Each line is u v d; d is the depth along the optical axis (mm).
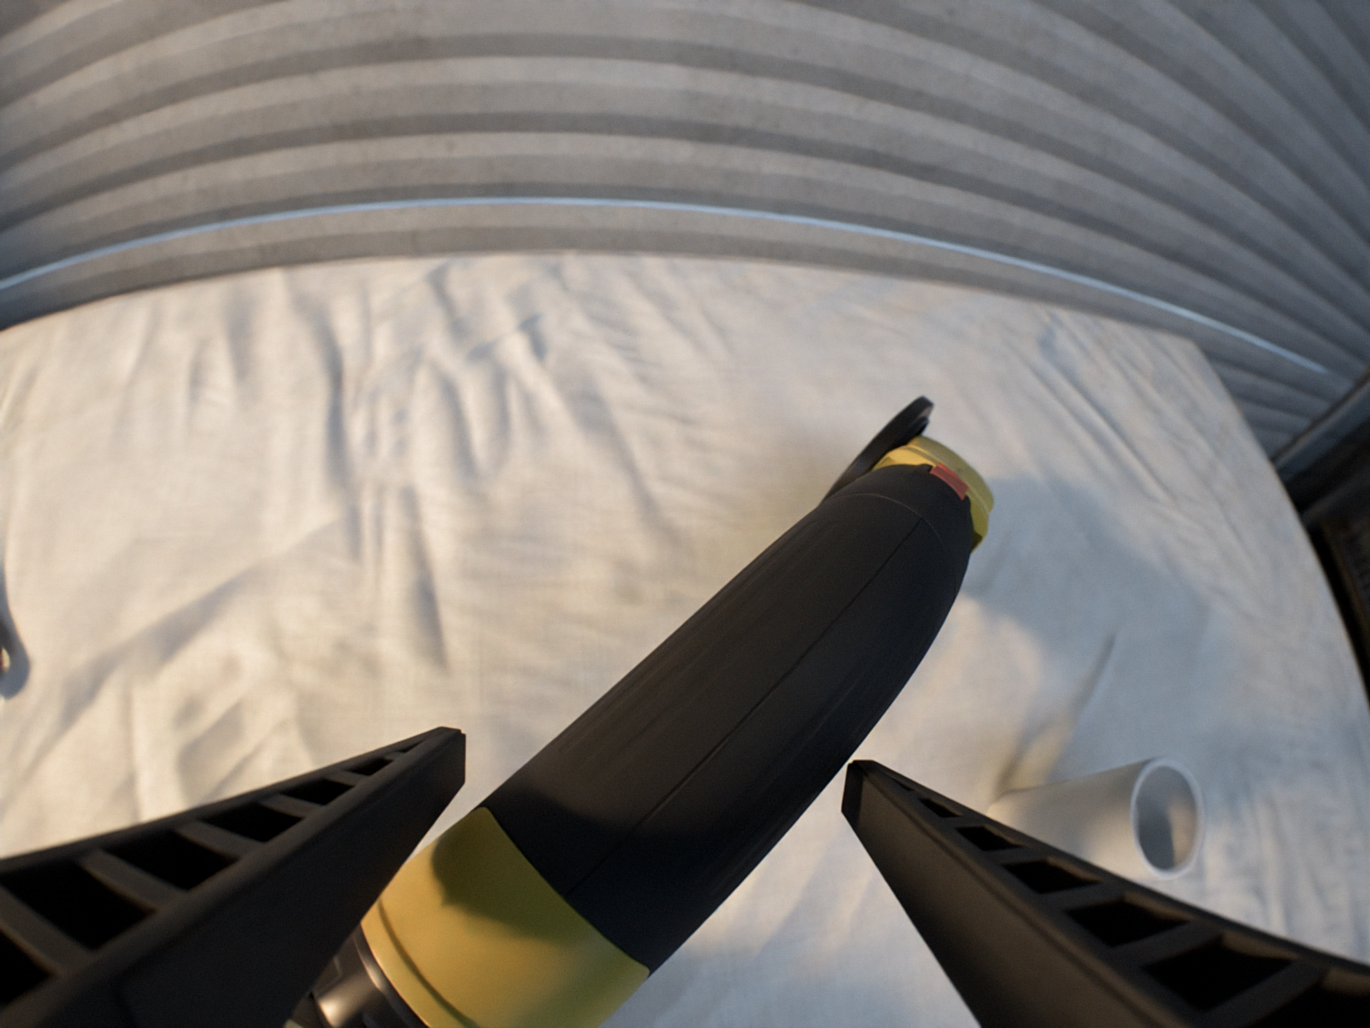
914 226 540
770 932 174
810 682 86
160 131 299
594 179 463
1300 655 285
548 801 74
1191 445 362
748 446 275
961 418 314
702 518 251
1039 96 403
